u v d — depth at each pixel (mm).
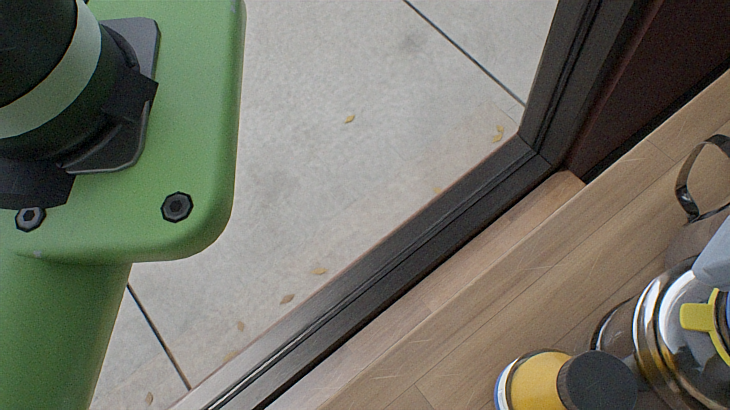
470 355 390
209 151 87
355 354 1132
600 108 998
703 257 204
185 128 89
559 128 1068
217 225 86
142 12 100
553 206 1196
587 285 397
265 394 1086
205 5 99
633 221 410
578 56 887
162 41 97
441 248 1151
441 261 1188
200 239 85
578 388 217
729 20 1134
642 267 397
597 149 1279
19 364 81
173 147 88
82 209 86
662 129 435
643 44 845
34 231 86
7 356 81
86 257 85
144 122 90
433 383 386
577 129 1073
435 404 380
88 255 85
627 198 418
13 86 74
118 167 87
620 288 393
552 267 405
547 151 1164
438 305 1148
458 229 1162
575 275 401
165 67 95
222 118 90
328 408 389
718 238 203
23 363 81
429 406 380
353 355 1132
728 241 183
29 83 75
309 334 1113
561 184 1212
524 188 1177
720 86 442
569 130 1044
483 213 1168
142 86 91
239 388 1091
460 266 1173
